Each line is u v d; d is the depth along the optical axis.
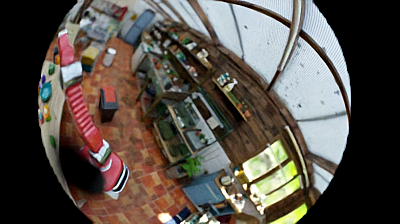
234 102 1.401
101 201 0.298
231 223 0.729
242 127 1.433
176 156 1.584
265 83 1.289
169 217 0.737
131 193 0.749
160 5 2.112
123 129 1.415
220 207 0.953
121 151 1.129
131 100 1.997
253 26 0.637
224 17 0.880
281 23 0.323
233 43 1.344
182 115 1.599
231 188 1.150
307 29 0.143
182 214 0.894
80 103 0.193
